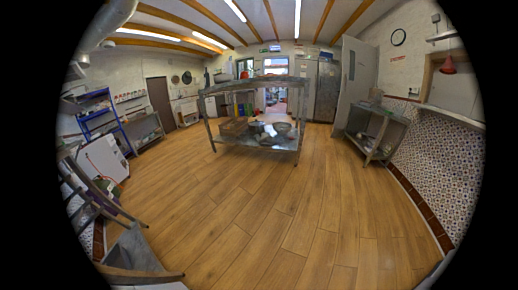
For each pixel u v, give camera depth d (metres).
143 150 1.059
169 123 1.983
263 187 0.759
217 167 0.949
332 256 0.227
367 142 0.979
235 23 1.058
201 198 0.585
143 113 1.016
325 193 0.657
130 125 0.703
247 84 0.761
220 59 2.492
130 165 0.562
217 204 0.571
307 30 1.291
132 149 0.705
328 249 0.273
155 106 1.380
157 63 0.934
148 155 0.941
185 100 2.385
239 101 3.252
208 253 0.243
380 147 0.900
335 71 1.596
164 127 1.815
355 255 0.173
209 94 3.321
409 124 0.365
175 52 1.254
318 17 0.770
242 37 1.700
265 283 0.145
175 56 1.362
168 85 1.571
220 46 1.952
